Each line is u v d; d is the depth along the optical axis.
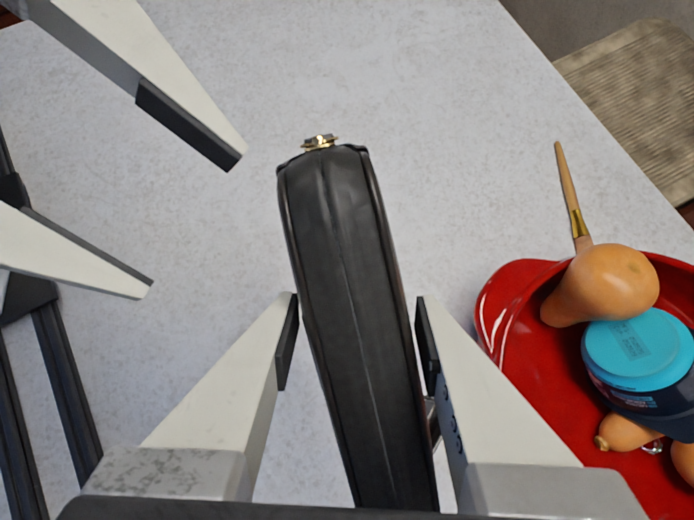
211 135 0.114
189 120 0.111
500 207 0.492
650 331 0.348
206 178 0.512
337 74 0.555
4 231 0.087
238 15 0.589
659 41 0.764
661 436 0.379
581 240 0.466
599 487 0.069
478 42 0.566
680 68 0.746
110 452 0.076
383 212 0.097
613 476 0.070
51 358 0.430
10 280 0.449
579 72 0.748
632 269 0.332
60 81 0.561
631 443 0.378
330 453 0.415
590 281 0.338
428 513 0.054
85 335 0.456
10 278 0.450
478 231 0.483
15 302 0.442
